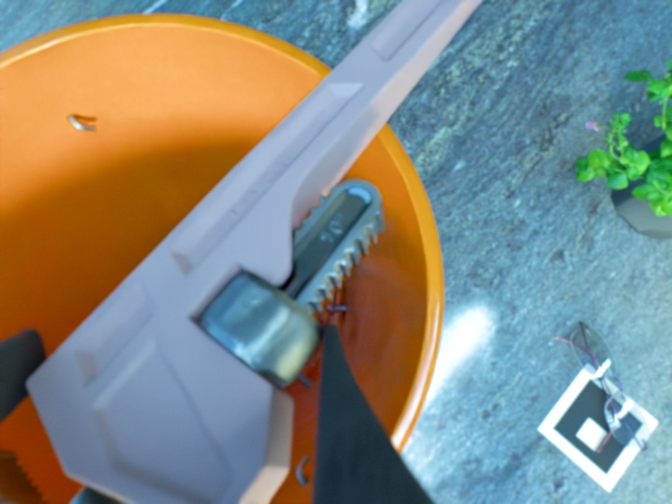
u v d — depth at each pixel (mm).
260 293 101
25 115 223
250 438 90
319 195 136
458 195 480
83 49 208
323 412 74
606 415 423
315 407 313
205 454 92
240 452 89
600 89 505
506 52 511
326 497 56
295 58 201
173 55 222
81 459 94
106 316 112
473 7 166
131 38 209
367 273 314
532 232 475
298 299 109
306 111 139
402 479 58
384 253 257
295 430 294
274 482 96
